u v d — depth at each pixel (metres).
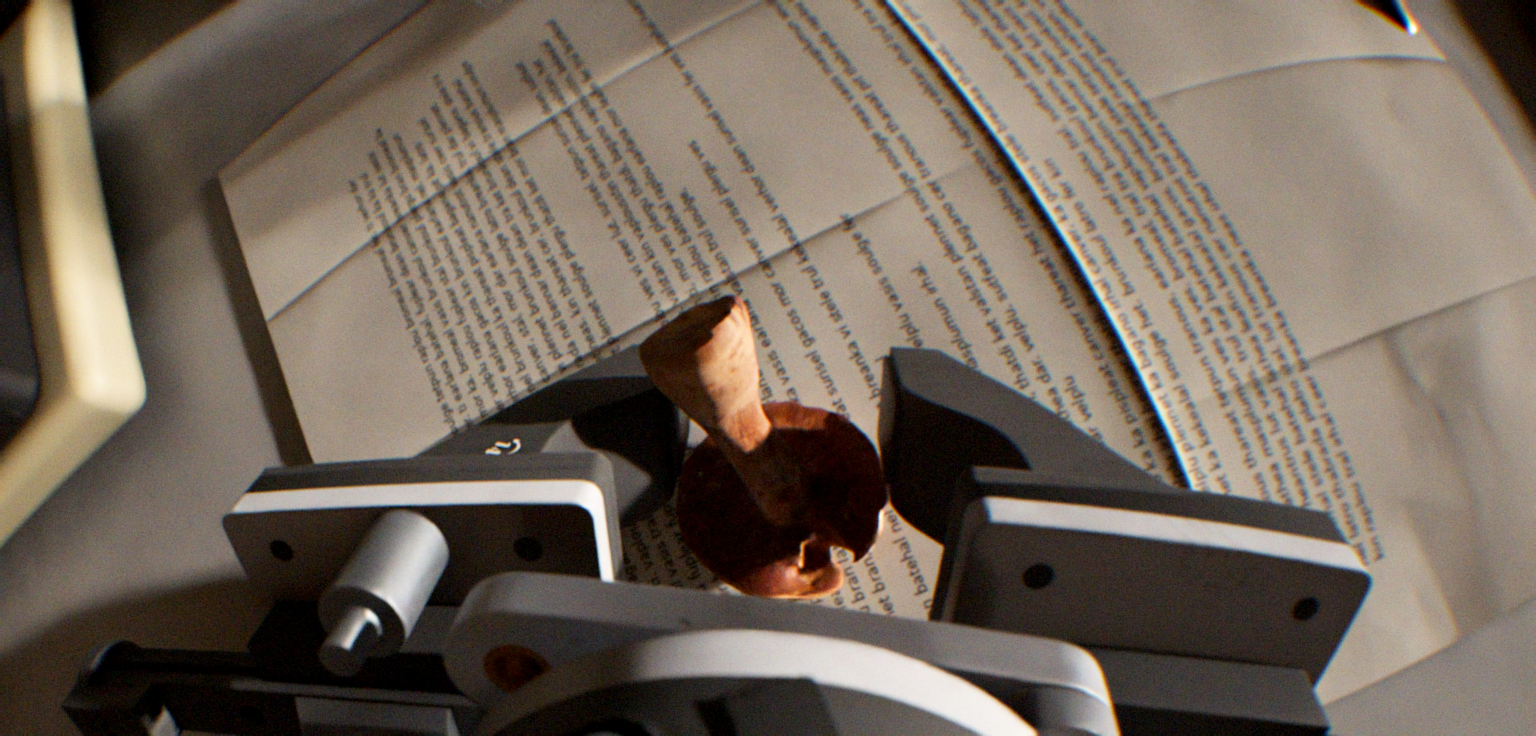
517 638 0.063
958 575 0.068
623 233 0.150
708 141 0.139
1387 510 0.090
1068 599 0.064
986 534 0.062
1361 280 0.083
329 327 0.185
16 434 0.193
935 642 0.055
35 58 0.190
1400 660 0.093
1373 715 0.097
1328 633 0.055
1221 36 0.083
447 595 0.086
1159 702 0.060
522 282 0.161
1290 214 0.088
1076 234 0.111
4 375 0.175
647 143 0.144
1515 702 0.078
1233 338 0.101
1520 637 0.076
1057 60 0.104
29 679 0.262
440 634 0.084
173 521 0.218
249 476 0.203
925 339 0.127
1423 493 0.085
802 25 0.125
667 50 0.138
